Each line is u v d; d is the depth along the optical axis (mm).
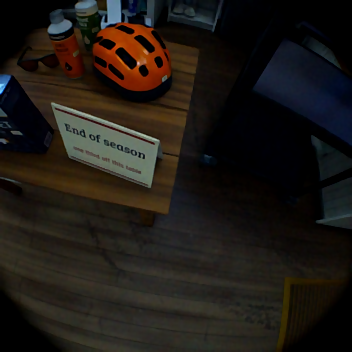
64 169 414
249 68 568
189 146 1310
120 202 405
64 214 1047
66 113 313
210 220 1146
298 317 992
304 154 1180
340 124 666
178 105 518
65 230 1017
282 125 1240
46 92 481
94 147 366
